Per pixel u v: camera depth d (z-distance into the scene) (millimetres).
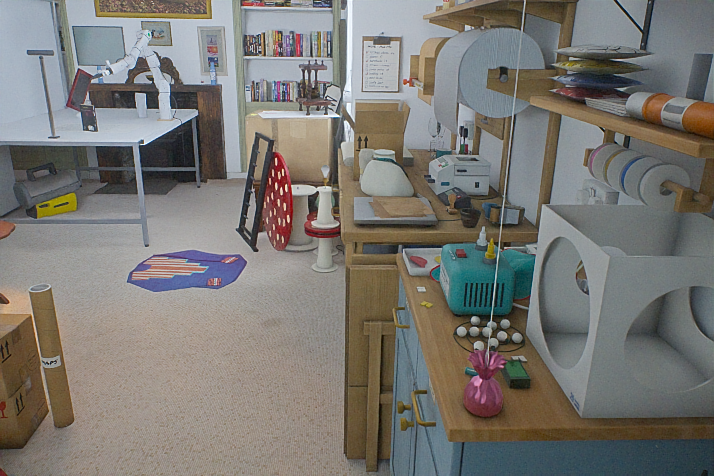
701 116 850
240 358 2832
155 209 5271
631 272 891
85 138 4051
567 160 1847
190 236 4567
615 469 1000
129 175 6244
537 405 1012
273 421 2368
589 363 949
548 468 994
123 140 4039
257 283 3707
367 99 3419
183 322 3182
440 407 1026
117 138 4073
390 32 3327
